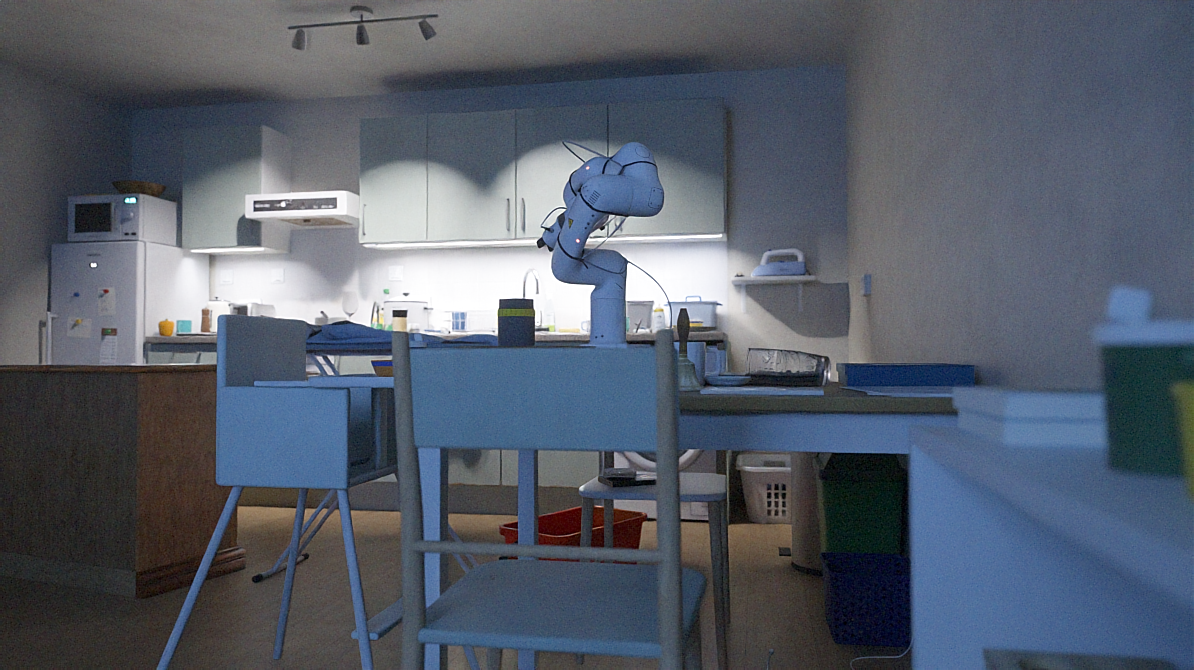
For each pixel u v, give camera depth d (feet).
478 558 10.881
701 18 12.641
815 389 4.867
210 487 10.045
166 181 17.116
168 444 9.528
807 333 14.641
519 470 7.093
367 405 6.848
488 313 15.109
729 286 14.918
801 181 14.733
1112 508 1.271
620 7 12.229
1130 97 3.503
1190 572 0.962
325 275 16.372
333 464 5.711
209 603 8.952
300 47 12.481
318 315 16.375
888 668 7.057
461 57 14.277
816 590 9.375
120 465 9.340
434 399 3.528
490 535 12.253
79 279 15.046
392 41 13.536
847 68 14.313
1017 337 5.056
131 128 17.277
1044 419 2.103
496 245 15.487
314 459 5.739
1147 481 1.534
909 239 8.617
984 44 5.731
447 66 14.723
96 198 15.307
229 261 16.772
